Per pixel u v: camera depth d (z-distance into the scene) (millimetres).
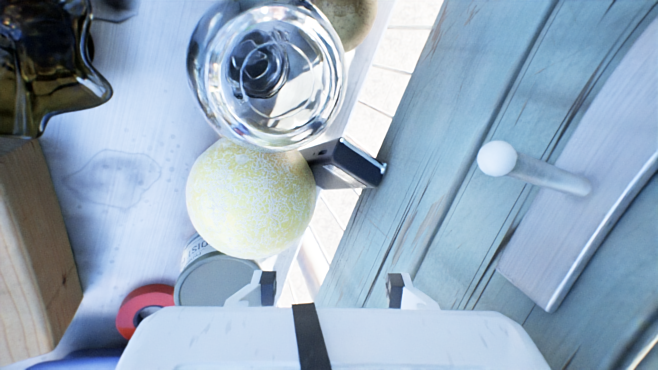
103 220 455
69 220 444
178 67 416
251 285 237
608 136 208
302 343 173
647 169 192
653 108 196
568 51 254
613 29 233
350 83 481
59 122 404
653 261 188
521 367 174
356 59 472
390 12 462
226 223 358
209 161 368
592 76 235
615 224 204
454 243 302
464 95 332
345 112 494
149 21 392
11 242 354
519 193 259
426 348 184
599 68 233
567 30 259
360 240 433
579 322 208
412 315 204
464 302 279
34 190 383
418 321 201
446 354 182
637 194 199
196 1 398
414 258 340
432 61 389
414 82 411
